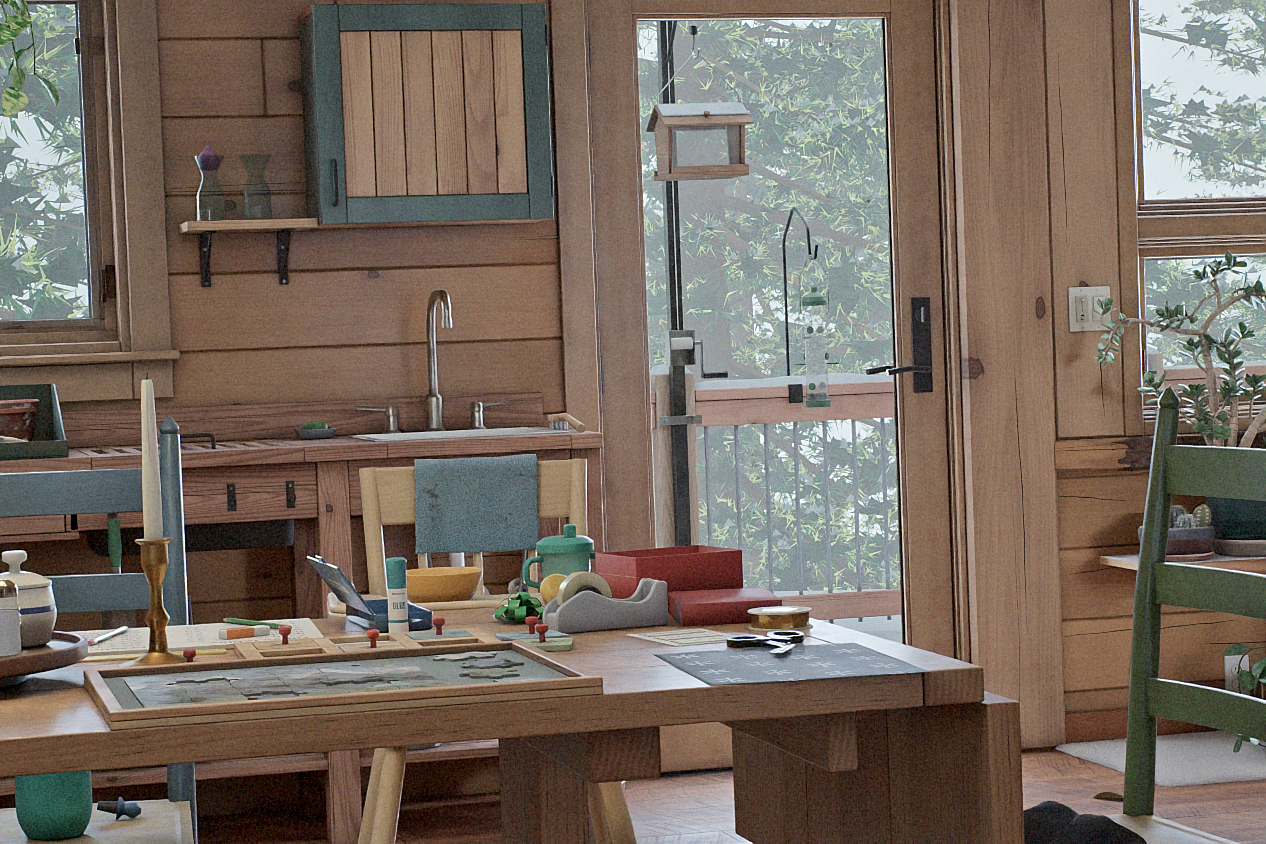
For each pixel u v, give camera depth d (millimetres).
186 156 6607
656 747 2937
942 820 3099
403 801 6752
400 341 6753
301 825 6474
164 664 3100
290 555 6588
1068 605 7232
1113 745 7115
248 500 6085
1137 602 3685
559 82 6822
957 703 2947
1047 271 7145
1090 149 7183
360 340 6727
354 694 2778
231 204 6638
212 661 3112
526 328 6835
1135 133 7334
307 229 6604
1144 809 3678
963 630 7135
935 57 7117
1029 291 7133
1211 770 6686
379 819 3998
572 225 6839
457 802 6708
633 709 2852
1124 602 7273
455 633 3357
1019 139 7116
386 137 6517
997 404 7117
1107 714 7247
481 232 6799
